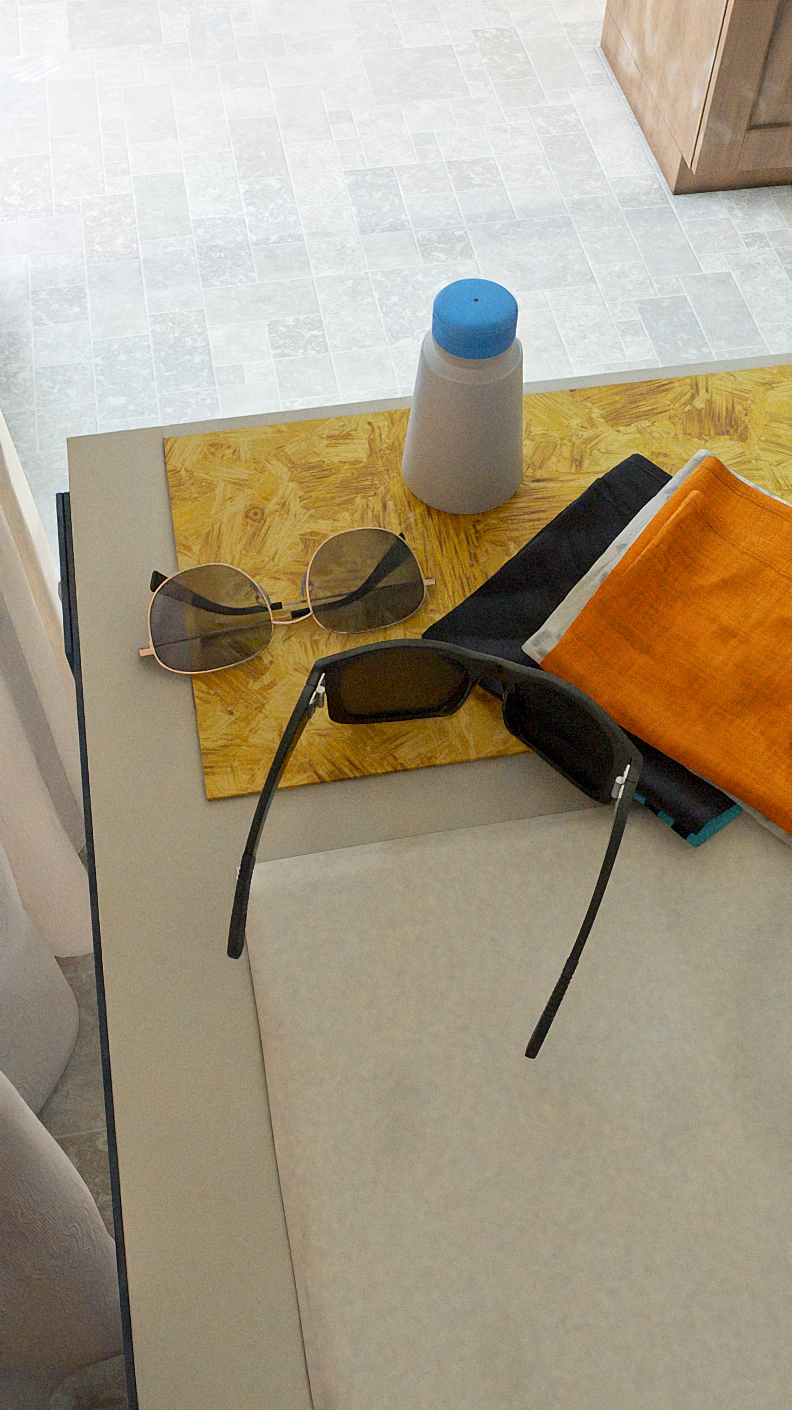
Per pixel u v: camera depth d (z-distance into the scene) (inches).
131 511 26.48
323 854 22.43
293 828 22.72
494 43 97.95
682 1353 18.29
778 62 78.93
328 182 88.49
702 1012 20.91
